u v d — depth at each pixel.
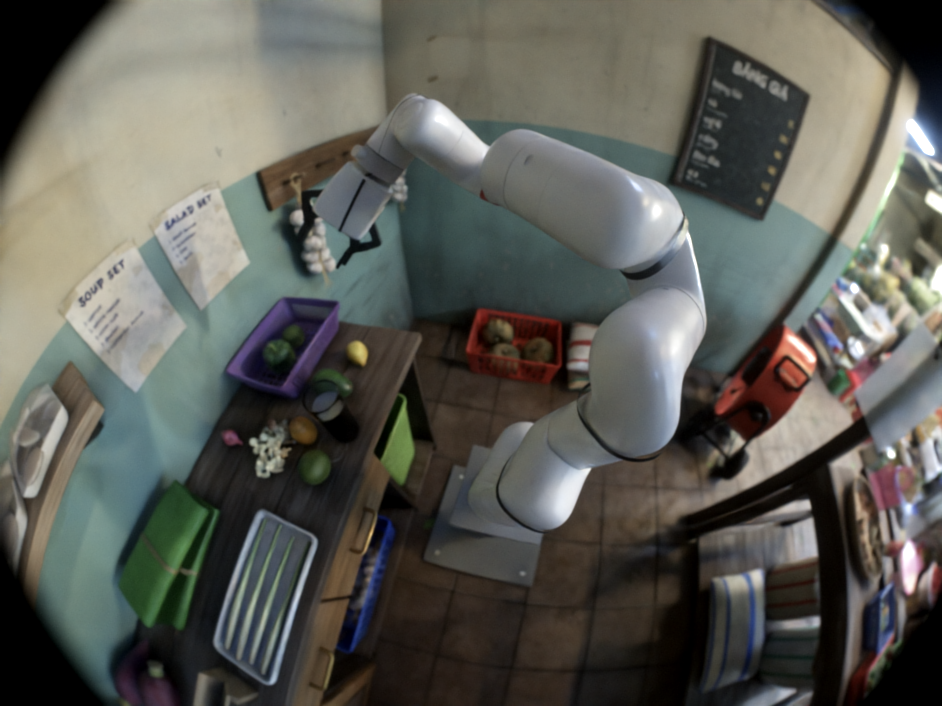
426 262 1.605
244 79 0.347
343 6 0.449
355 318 1.223
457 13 0.618
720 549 0.935
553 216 0.208
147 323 0.342
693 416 1.408
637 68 0.666
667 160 0.914
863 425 0.353
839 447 0.426
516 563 1.026
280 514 0.446
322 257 0.804
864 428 0.347
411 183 1.251
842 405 1.491
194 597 0.282
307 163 0.664
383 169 0.351
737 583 0.733
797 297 1.100
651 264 0.260
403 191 1.203
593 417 0.252
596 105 0.832
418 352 1.779
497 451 0.436
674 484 1.242
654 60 0.617
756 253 1.058
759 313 1.297
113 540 0.211
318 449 0.547
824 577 0.296
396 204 1.347
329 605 0.409
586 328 1.606
